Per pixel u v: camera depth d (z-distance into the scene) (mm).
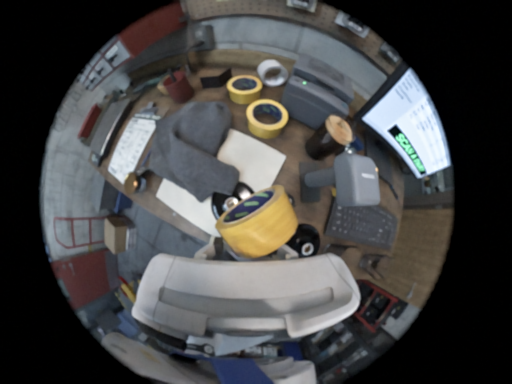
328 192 308
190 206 306
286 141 319
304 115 282
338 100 195
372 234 279
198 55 285
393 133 156
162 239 1192
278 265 104
